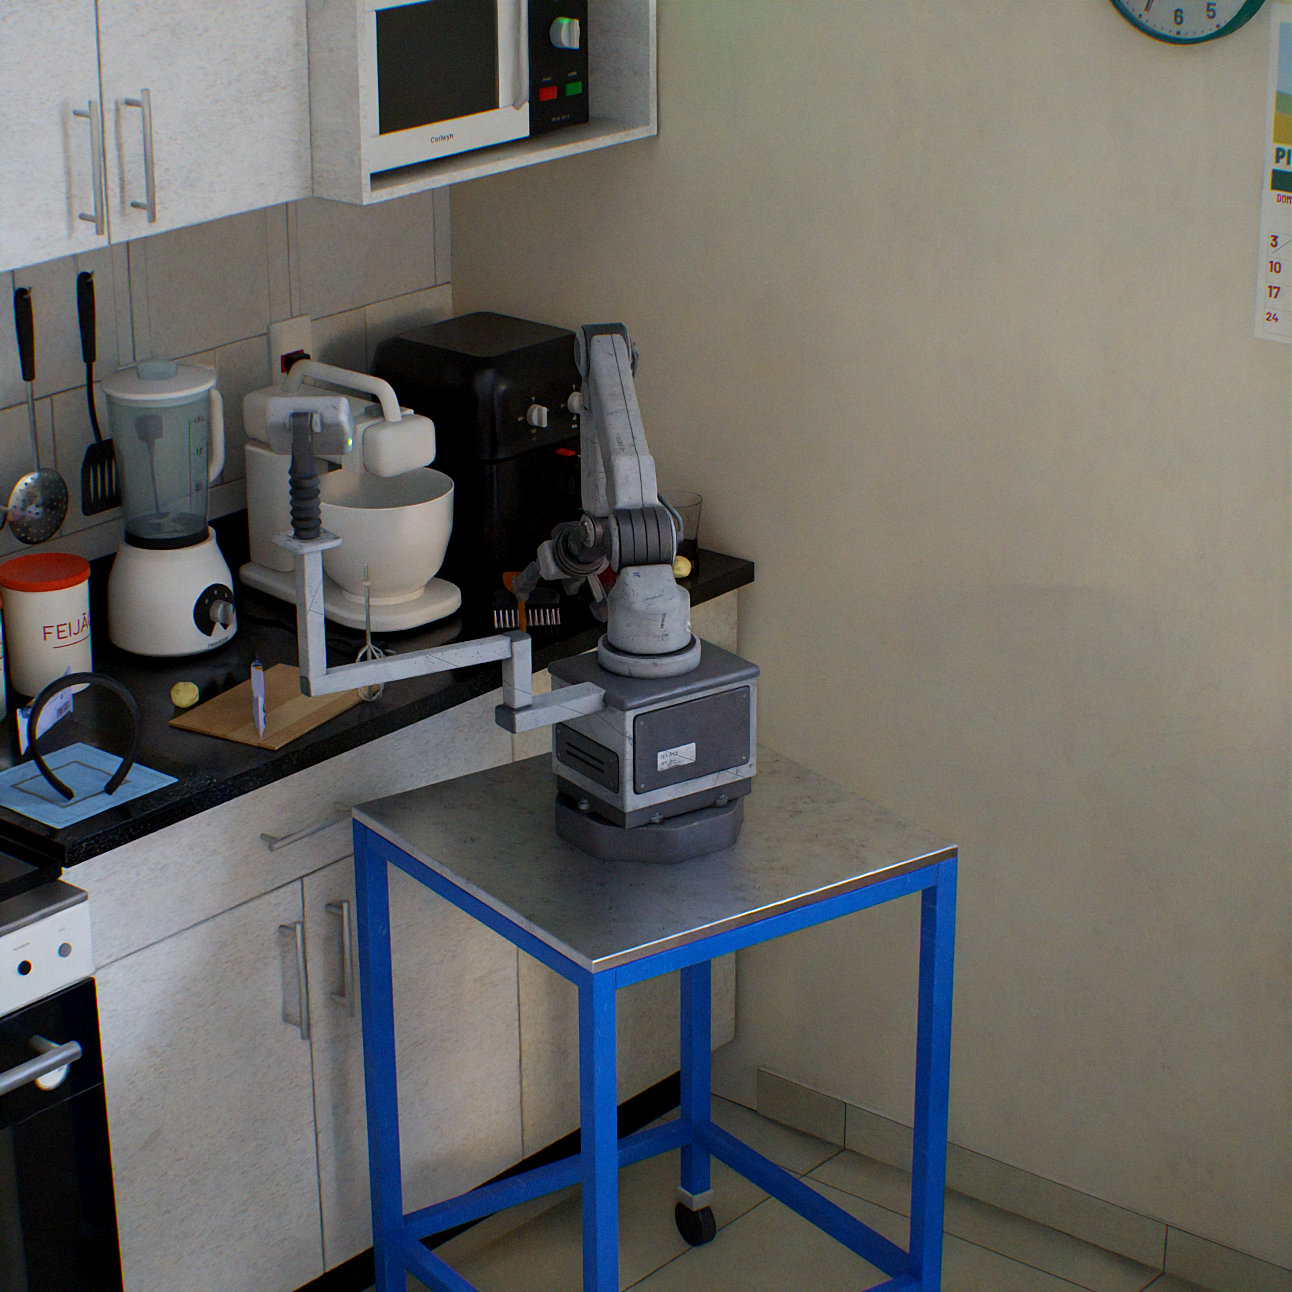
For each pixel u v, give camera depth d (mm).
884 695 4399
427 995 4173
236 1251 3990
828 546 4390
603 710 3663
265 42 3874
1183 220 3857
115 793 3697
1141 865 4183
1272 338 3814
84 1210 3622
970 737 4317
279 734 3862
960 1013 4471
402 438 4140
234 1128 3935
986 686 4273
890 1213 4508
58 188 3671
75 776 3745
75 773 3755
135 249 4225
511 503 4398
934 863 3739
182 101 3791
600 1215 3589
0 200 3608
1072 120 3922
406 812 3858
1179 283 3887
